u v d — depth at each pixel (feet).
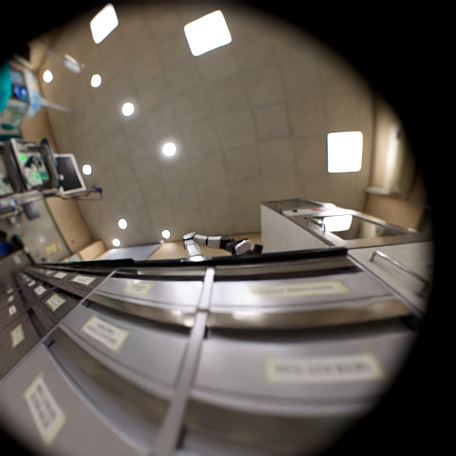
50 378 0.498
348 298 0.498
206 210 7.643
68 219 10.349
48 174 3.534
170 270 1.504
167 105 5.109
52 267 3.347
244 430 0.243
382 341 0.235
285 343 0.545
